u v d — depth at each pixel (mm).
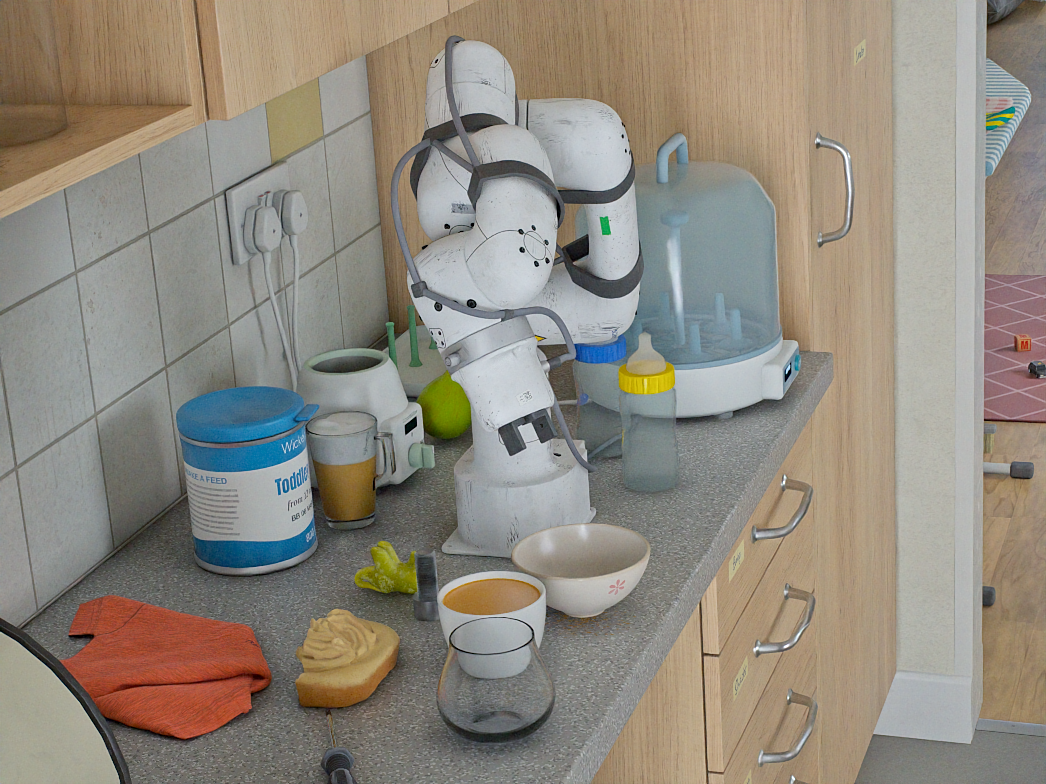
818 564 2786
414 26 2052
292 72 1802
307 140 2576
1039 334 5517
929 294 3306
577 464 2138
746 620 2400
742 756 2415
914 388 3365
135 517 2224
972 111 3190
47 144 1571
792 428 2442
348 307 2716
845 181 2644
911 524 3444
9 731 1568
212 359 2370
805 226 2614
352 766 1729
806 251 2625
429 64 2707
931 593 3472
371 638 1870
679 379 2416
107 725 1649
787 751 2502
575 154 1903
